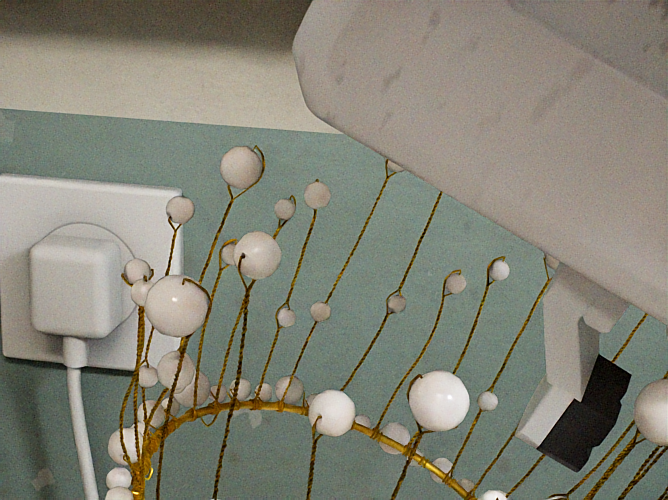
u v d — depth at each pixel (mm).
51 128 673
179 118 660
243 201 663
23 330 695
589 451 311
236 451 699
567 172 270
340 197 653
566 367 301
